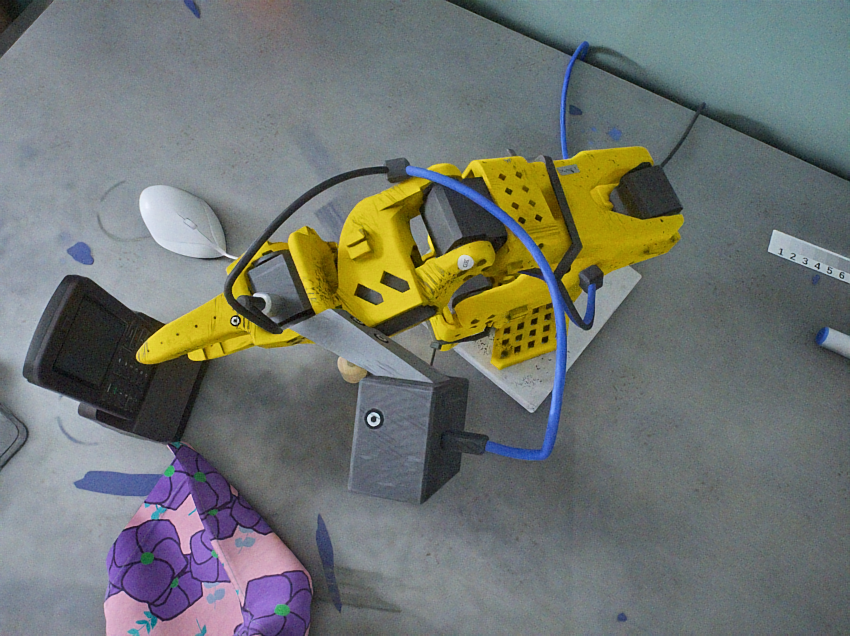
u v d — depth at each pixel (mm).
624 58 621
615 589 457
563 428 493
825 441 494
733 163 570
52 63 587
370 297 306
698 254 541
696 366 511
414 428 253
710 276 535
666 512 475
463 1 660
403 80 590
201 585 446
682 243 544
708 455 489
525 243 294
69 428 484
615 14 582
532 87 590
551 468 483
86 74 584
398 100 583
